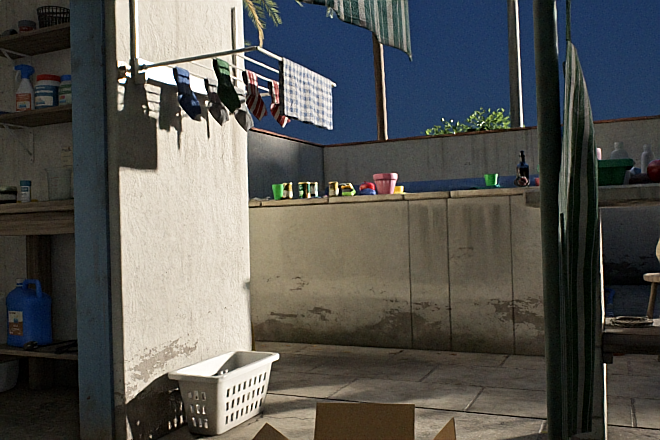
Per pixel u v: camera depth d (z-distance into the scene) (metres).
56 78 2.833
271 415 2.410
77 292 2.125
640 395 2.522
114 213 2.063
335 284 3.811
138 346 2.113
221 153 2.599
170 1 2.326
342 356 3.474
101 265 2.064
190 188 2.402
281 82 2.111
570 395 1.117
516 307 3.369
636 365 3.040
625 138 6.764
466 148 7.481
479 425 2.214
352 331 3.764
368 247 3.722
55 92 2.817
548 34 1.328
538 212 3.322
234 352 2.562
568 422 1.117
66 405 2.630
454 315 3.508
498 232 3.408
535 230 3.328
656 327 1.885
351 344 3.767
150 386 2.160
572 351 1.321
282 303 3.963
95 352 2.092
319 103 2.340
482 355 3.386
